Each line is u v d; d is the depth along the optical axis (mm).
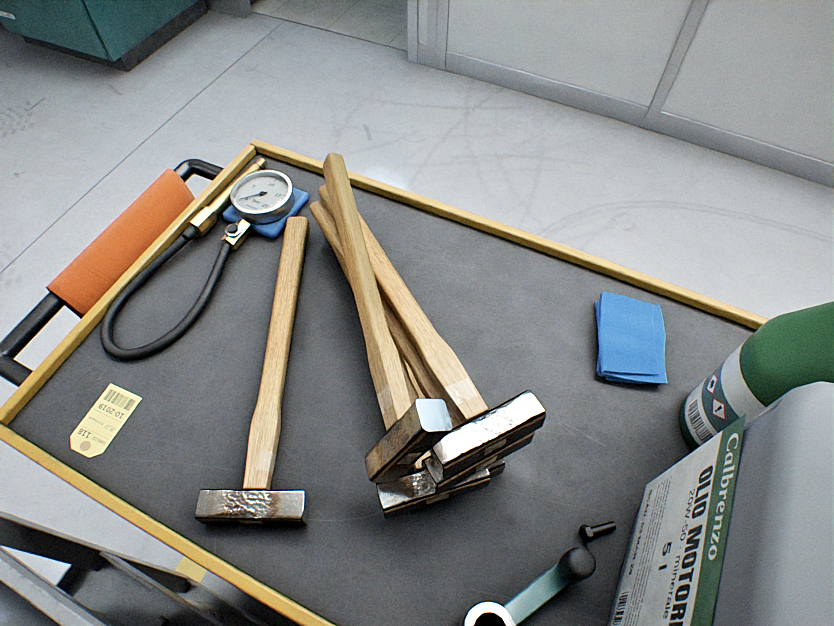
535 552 438
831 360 338
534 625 408
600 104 2083
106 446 484
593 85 2042
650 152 2000
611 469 477
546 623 409
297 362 535
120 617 718
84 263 600
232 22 2504
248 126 2069
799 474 245
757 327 555
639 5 1744
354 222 507
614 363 518
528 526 450
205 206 619
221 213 646
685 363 536
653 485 432
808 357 348
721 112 1897
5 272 1674
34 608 377
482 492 465
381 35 2428
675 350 544
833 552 216
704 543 298
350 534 446
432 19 2109
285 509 432
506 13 1971
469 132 2052
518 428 393
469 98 2171
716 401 435
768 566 230
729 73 1781
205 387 519
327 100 2160
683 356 540
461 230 632
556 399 514
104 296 563
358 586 424
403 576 428
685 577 303
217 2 2517
